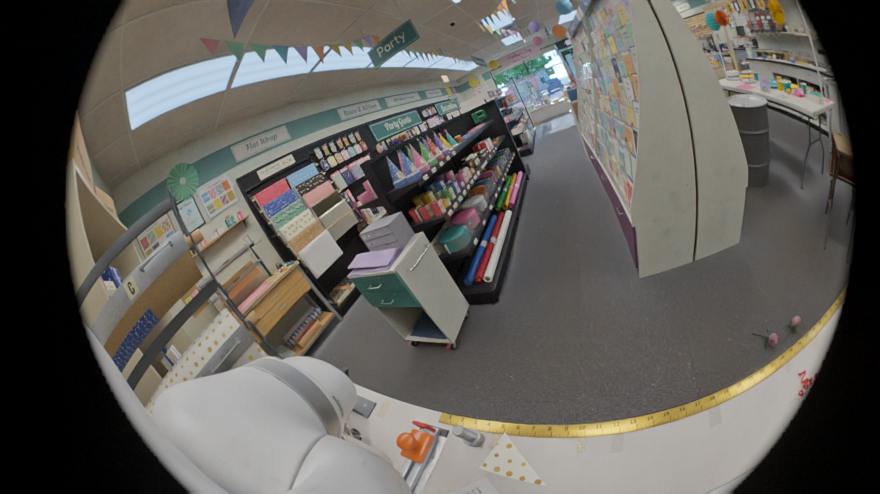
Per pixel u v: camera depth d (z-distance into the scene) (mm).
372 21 2222
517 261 2143
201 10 510
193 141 1635
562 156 4030
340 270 3187
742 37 1806
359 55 2931
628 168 1232
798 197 502
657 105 835
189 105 1162
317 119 3497
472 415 1013
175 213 205
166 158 1277
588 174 2951
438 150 1899
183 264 212
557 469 172
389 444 293
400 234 1465
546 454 203
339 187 3462
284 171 2766
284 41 1583
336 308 2522
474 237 1791
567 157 3871
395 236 1422
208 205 1778
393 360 1649
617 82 1221
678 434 117
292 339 2038
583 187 2724
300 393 83
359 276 1402
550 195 2971
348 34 2223
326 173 3397
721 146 748
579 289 1503
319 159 3329
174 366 129
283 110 2930
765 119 716
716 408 102
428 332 1642
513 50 7986
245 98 1951
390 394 1333
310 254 2506
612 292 1321
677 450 96
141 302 108
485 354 1394
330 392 111
